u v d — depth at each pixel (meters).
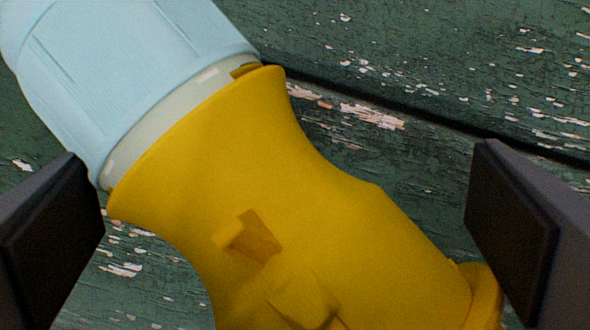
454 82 0.327
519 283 0.082
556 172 0.330
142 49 0.086
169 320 0.358
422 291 0.086
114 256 0.355
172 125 0.086
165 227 0.094
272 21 0.330
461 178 0.334
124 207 0.092
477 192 0.100
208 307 0.355
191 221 0.090
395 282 0.085
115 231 0.353
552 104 0.325
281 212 0.088
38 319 0.080
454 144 0.332
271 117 0.093
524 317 0.080
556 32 0.319
